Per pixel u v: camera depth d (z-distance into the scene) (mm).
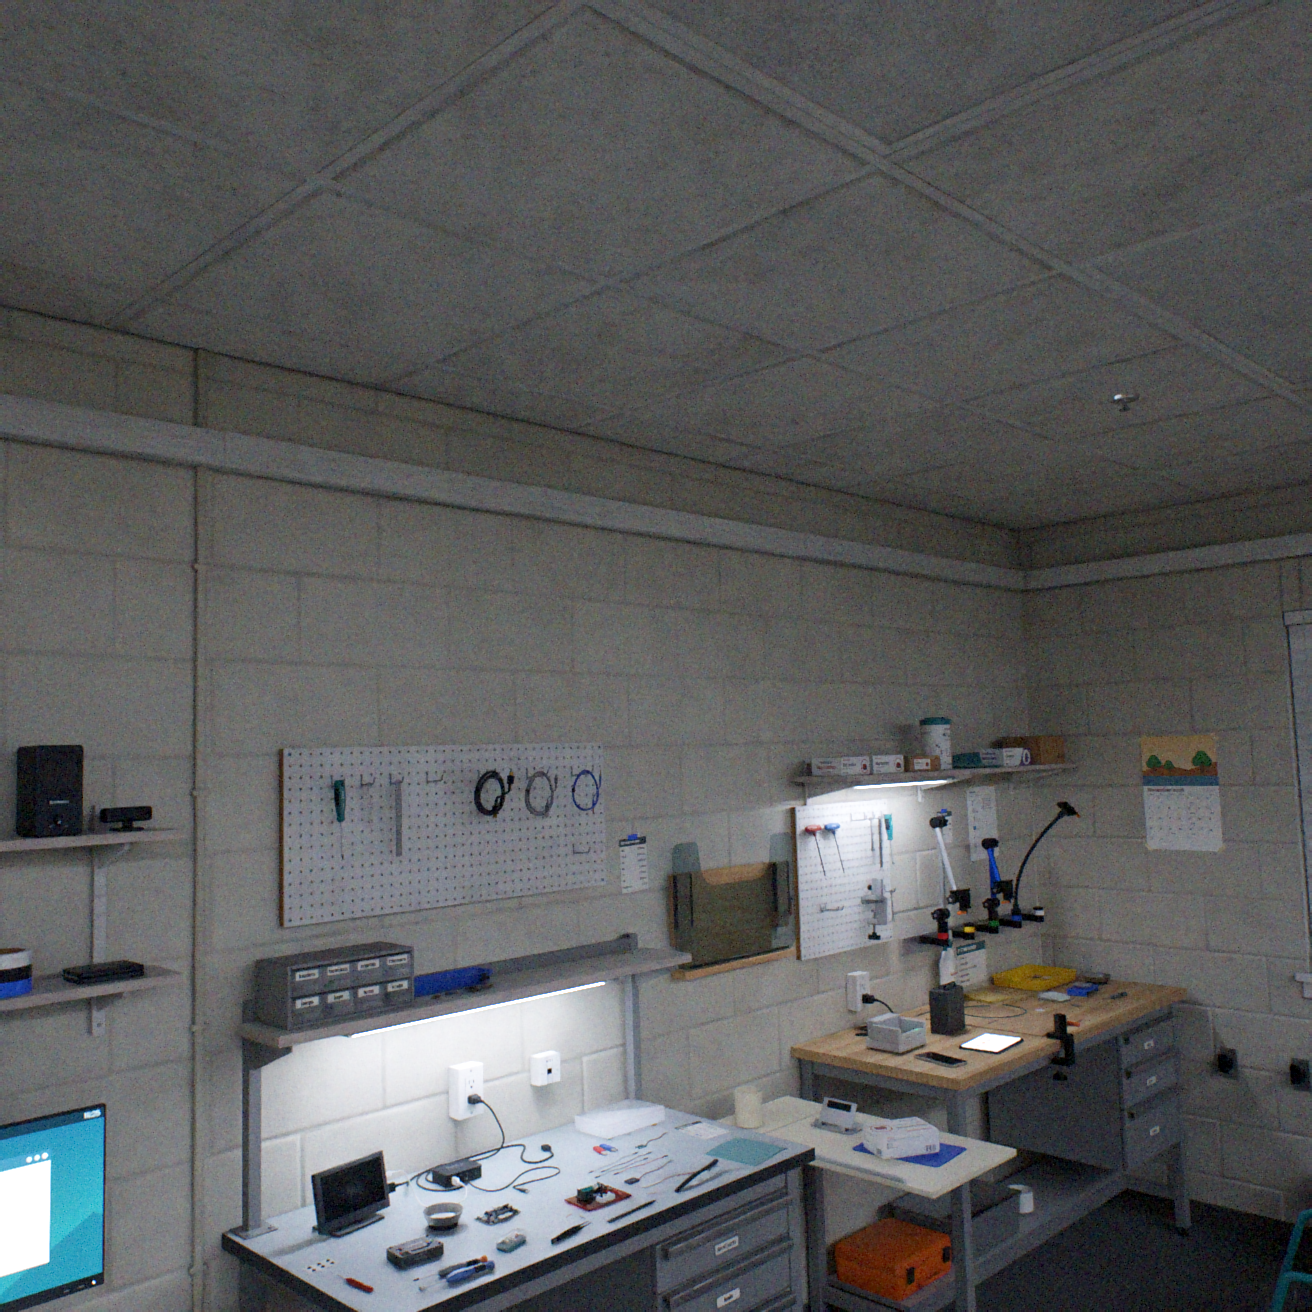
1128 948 4655
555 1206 2535
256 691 2596
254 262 2122
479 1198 2593
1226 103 1681
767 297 2356
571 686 3235
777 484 3942
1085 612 4835
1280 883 4279
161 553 2474
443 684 2942
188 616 2503
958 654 4655
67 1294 2011
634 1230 2439
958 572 4609
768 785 3783
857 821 4059
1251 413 3311
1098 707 4780
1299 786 4293
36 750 2146
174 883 2436
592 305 2371
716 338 2582
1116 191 1942
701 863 3537
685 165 1815
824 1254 3701
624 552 3424
